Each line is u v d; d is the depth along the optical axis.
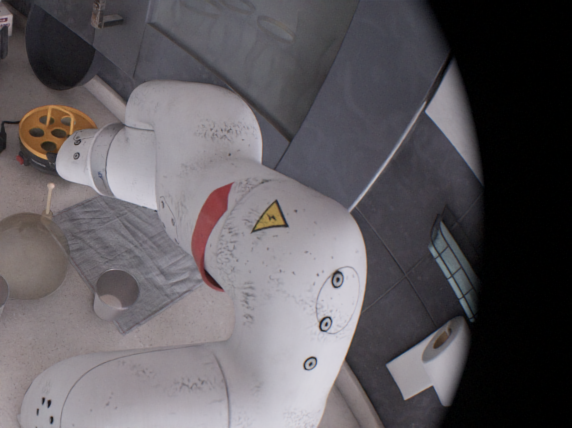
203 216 0.231
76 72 1.042
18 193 0.886
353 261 0.150
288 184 0.191
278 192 0.187
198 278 0.775
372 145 0.231
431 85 0.160
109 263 0.793
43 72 1.122
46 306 0.743
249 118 0.253
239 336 0.199
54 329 0.719
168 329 0.717
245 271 0.185
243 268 0.186
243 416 0.174
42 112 0.937
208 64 0.373
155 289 0.762
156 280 0.772
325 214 0.158
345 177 0.268
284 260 0.163
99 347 0.700
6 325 0.722
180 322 0.724
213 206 0.222
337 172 0.274
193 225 0.247
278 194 0.185
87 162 0.424
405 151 0.398
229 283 0.204
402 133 0.200
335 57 0.233
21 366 0.681
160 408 0.178
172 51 0.400
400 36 0.169
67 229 0.836
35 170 0.923
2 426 0.622
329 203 0.162
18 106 1.045
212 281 0.266
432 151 0.349
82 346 0.701
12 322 0.725
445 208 0.340
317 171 0.295
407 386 0.453
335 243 0.151
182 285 0.766
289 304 0.161
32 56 1.125
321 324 0.153
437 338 0.363
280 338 0.166
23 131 0.899
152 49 0.426
